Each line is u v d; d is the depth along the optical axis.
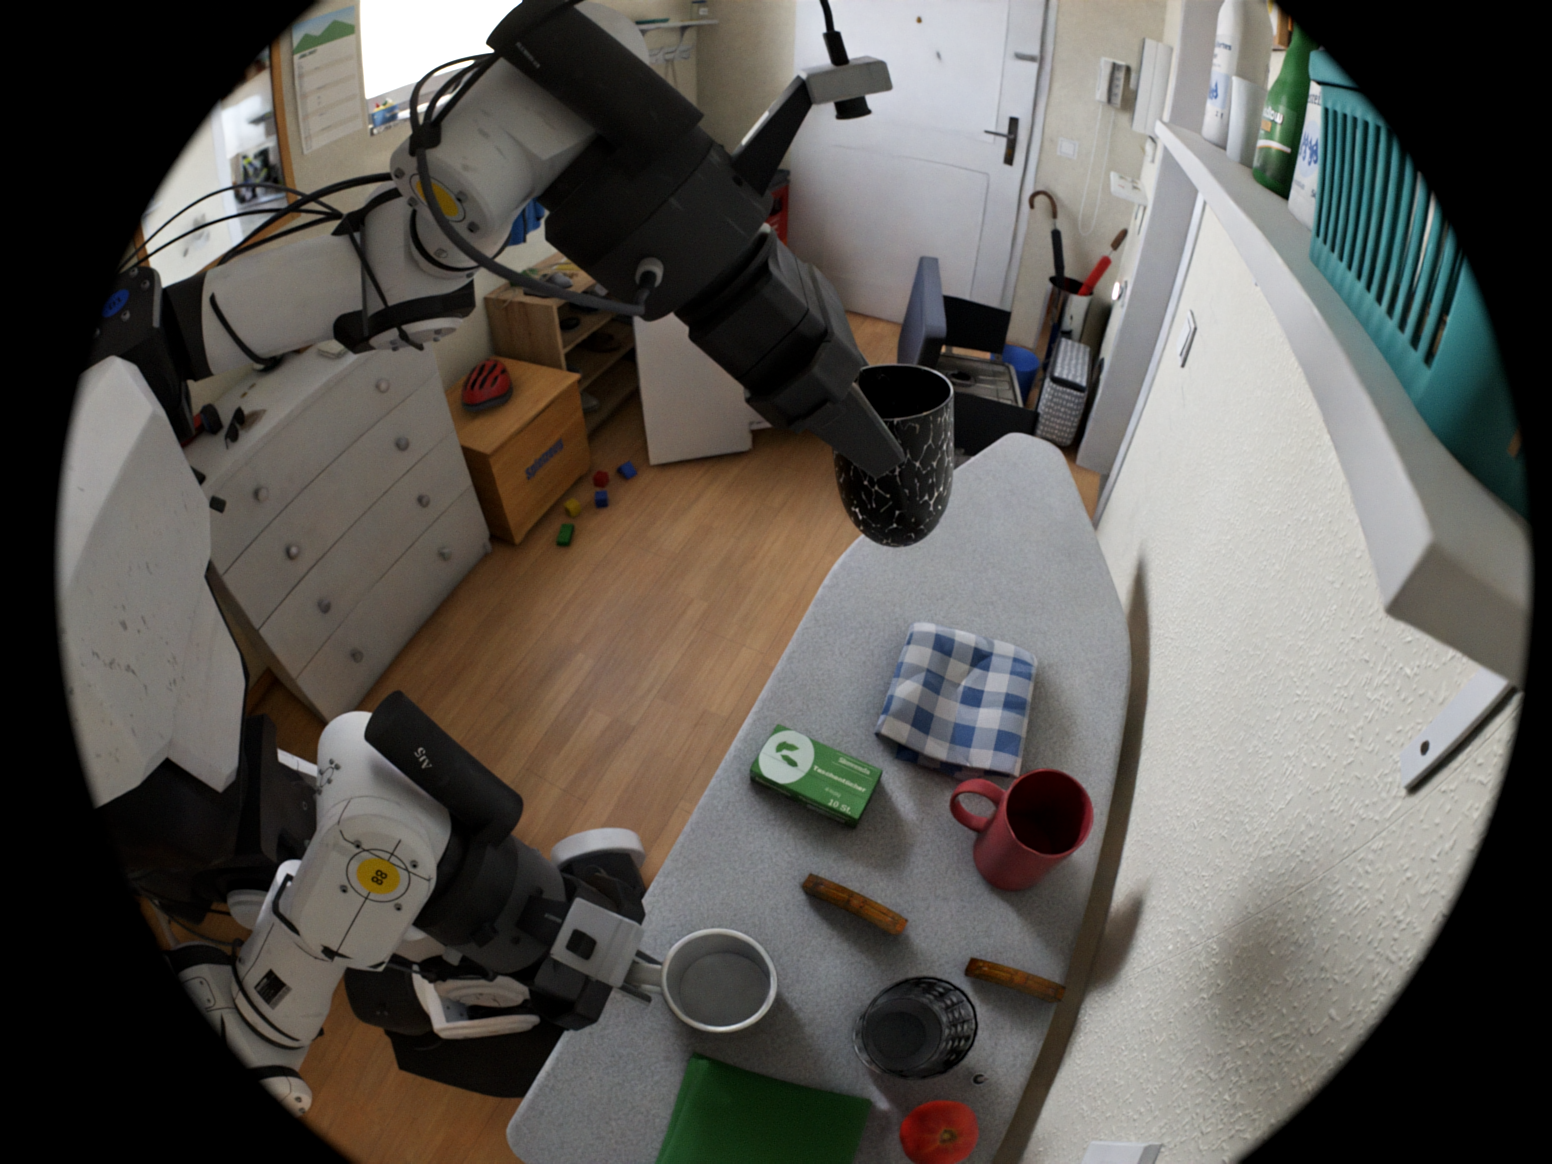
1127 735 0.730
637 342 1.926
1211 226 0.860
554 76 0.189
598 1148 0.365
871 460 0.353
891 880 0.554
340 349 1.234
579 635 1.804
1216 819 0.403
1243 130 0.396
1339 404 0.122
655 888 0.542
